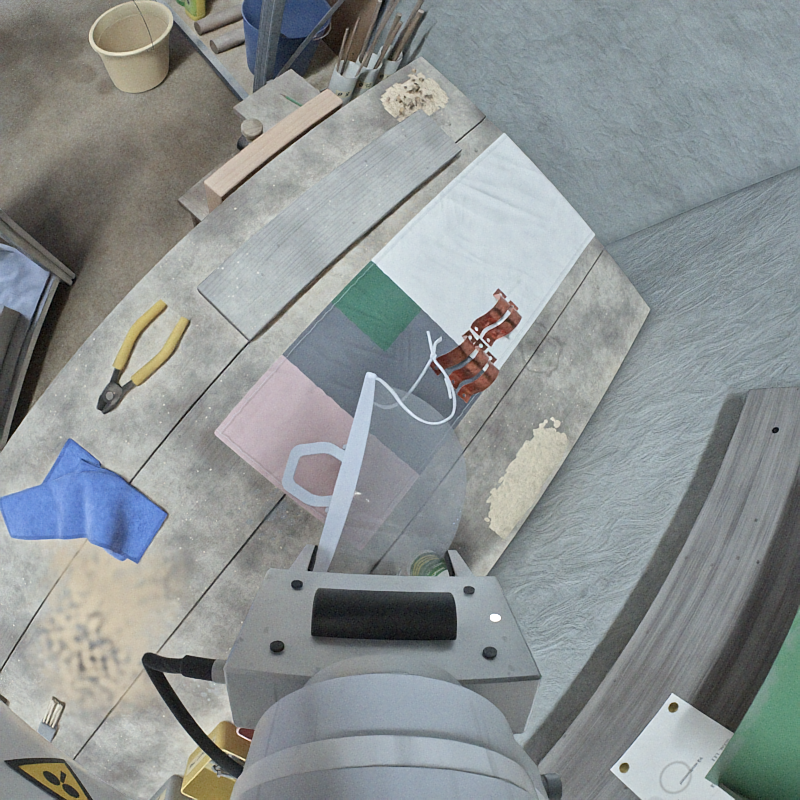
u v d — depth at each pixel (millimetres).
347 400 537
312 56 1187
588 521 522
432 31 1011
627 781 229
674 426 506
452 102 604
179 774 439
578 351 662
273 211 512
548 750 326
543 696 381
